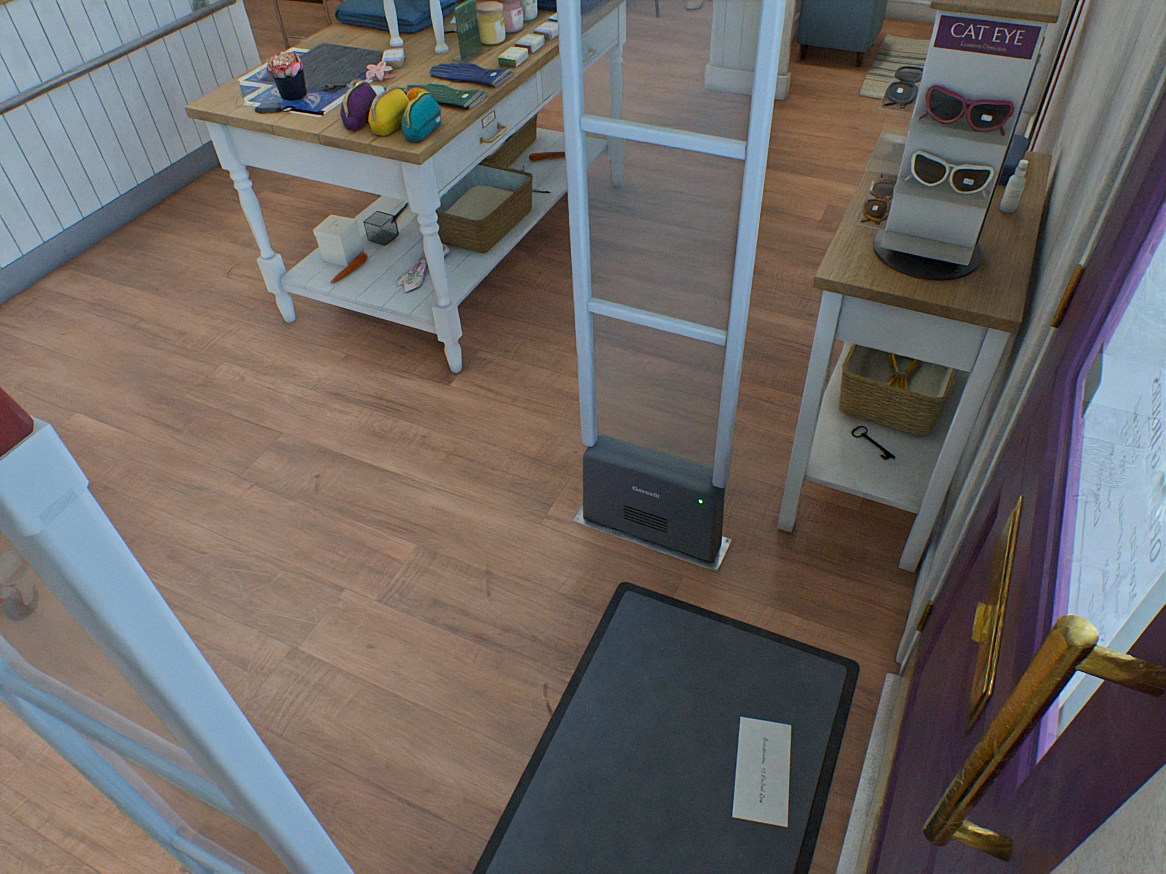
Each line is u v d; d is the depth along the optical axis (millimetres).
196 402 2662
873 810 1607
